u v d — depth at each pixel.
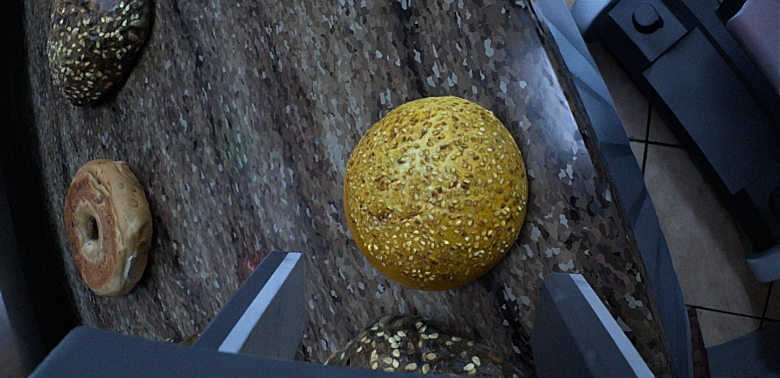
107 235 0.292
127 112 0.316
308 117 0.245
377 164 0.188
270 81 0.254
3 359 0.277
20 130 0.413
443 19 0.208
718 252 0.897
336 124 0.237
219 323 0.084
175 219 0.299
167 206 0.302
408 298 0.227
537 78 0.192
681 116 0.750
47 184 0.386
